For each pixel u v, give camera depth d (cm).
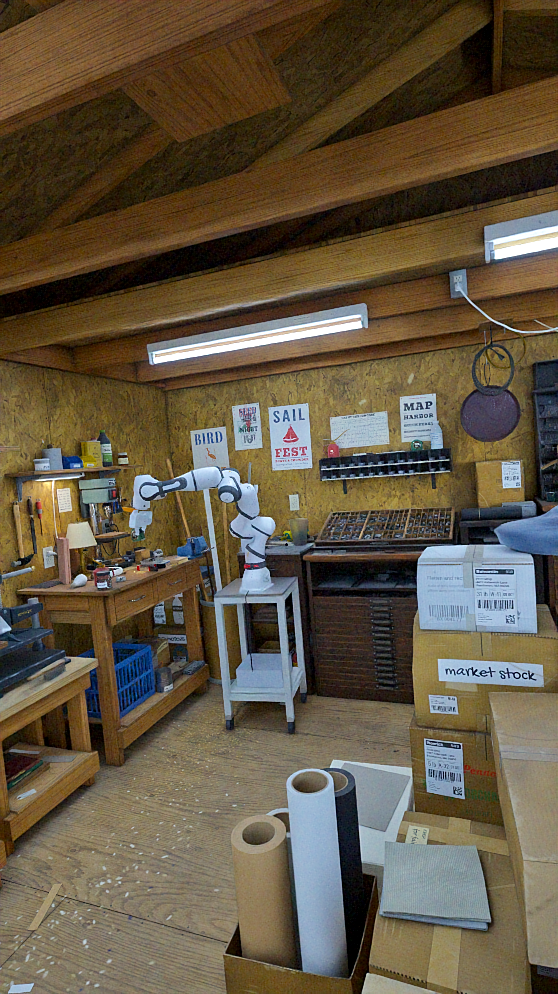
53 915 178.2
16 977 156.9
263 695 286.0
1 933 172.8
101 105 205.5
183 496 417.5
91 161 228.4
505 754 100.1
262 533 293.9
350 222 352.6
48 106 92.0
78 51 87.2
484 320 278.0
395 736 272.2
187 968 155.2
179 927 169.4
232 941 119.1
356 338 318.1
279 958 114.9
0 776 206.8
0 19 163.6
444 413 342.0
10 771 227.5
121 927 171.2
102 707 265.9
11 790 219.3
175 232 151.6
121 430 363.2
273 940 114.3
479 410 302.3
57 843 213.4
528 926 76.2
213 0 78.2
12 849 209.9
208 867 193.7
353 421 363.7
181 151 244.7
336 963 111.0
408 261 187.6
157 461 400.5
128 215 156.6
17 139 203.9
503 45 265.8
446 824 126.5
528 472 327.5
